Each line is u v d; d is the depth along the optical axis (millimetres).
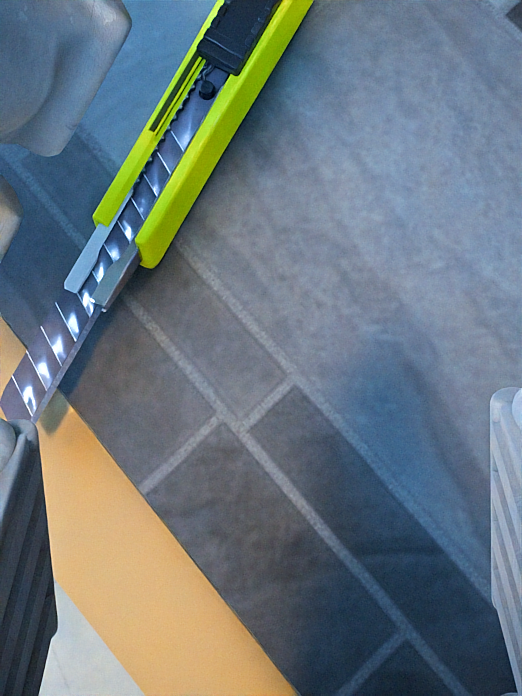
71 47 233
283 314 326
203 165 336
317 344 321
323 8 357
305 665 294
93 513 317
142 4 366
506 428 162
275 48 347
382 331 320
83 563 312
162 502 312
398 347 318
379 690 290
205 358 324
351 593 298
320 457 311
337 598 298
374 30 352
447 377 314
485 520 300
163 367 325
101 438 320
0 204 249
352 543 302
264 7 344
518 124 336
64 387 326
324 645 295
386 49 350
